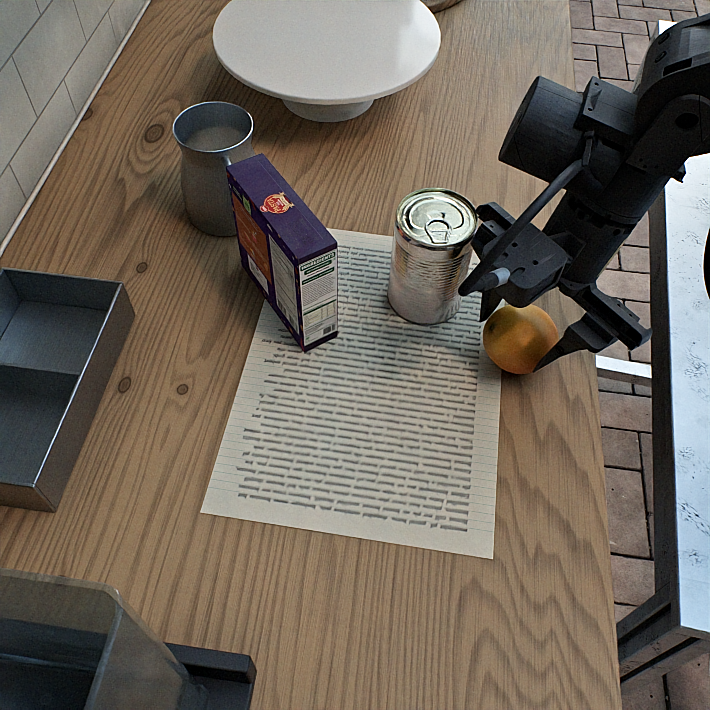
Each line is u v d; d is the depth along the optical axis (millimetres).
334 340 666
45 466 534
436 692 492
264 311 684
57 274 639
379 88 758
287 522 560
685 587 532
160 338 662
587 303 546
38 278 646
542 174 488
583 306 550
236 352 655
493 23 996
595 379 649
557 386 643
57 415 605
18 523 555
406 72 776
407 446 602
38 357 639
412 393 634
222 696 476
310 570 539
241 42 802
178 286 700
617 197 481
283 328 672
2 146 703
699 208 776
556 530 563
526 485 585
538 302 700
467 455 599
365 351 659
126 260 718
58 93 796
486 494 579
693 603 526
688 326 679
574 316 691
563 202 516
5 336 652
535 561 548
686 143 425
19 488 525
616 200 482
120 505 566
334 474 585
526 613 525
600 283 1943
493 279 461
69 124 829
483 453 601
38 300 675
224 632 511
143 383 633
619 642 651
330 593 530
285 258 577
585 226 502
